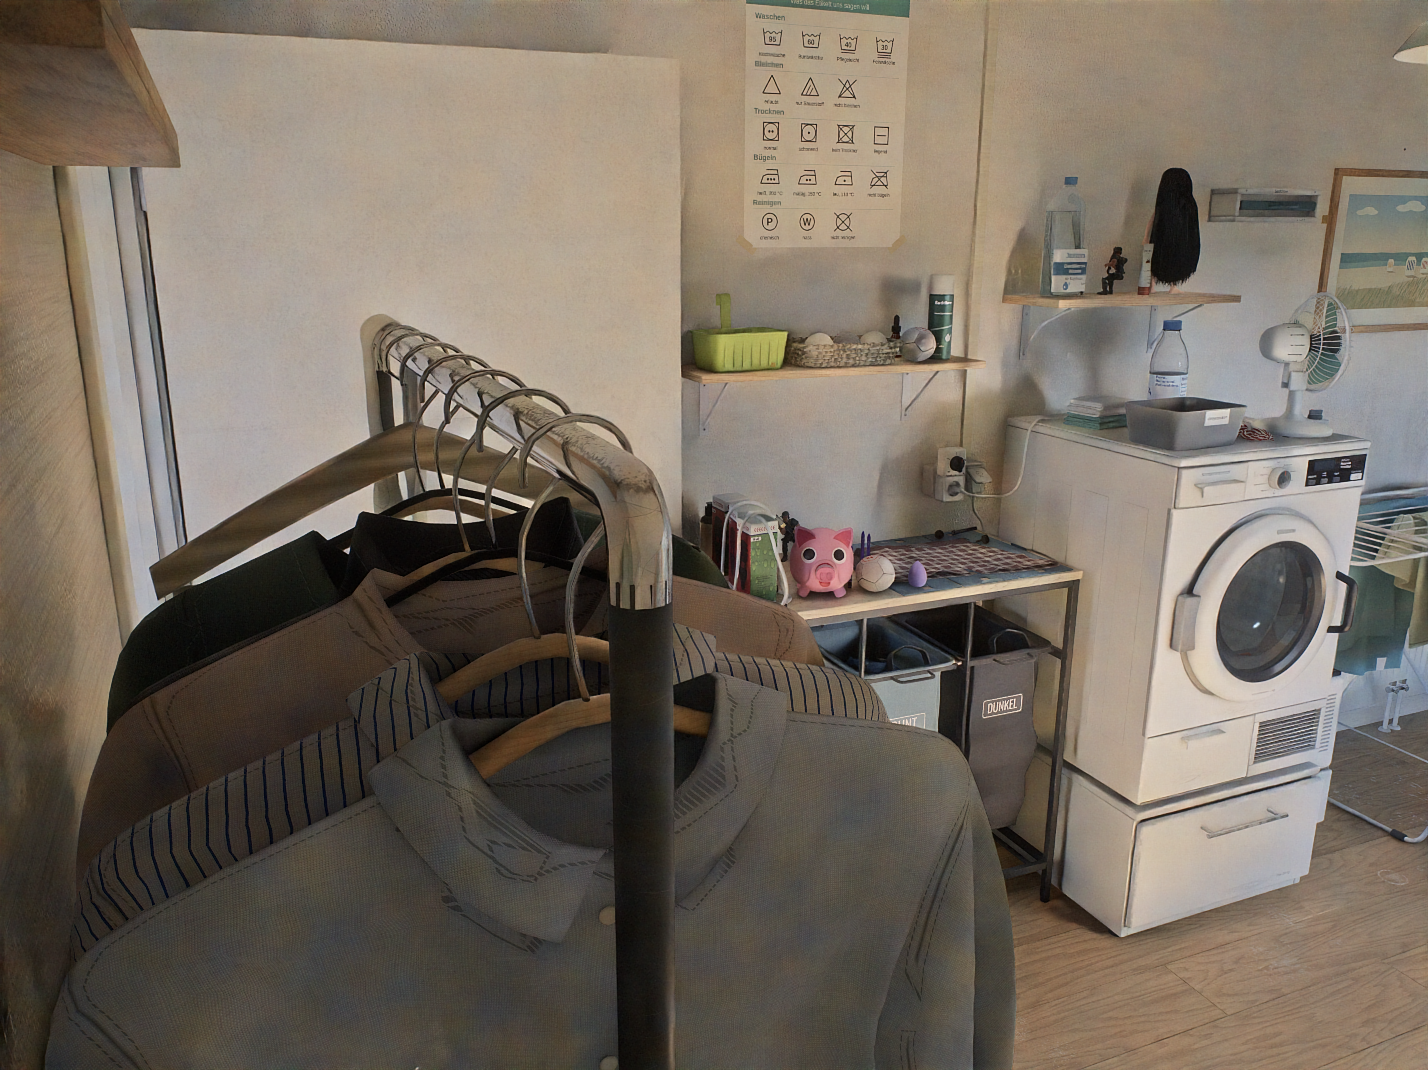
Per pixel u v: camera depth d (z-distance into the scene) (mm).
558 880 501
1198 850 2690
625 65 2167
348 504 2184
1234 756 2693
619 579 408
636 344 2314
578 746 531
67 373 975
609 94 2170
